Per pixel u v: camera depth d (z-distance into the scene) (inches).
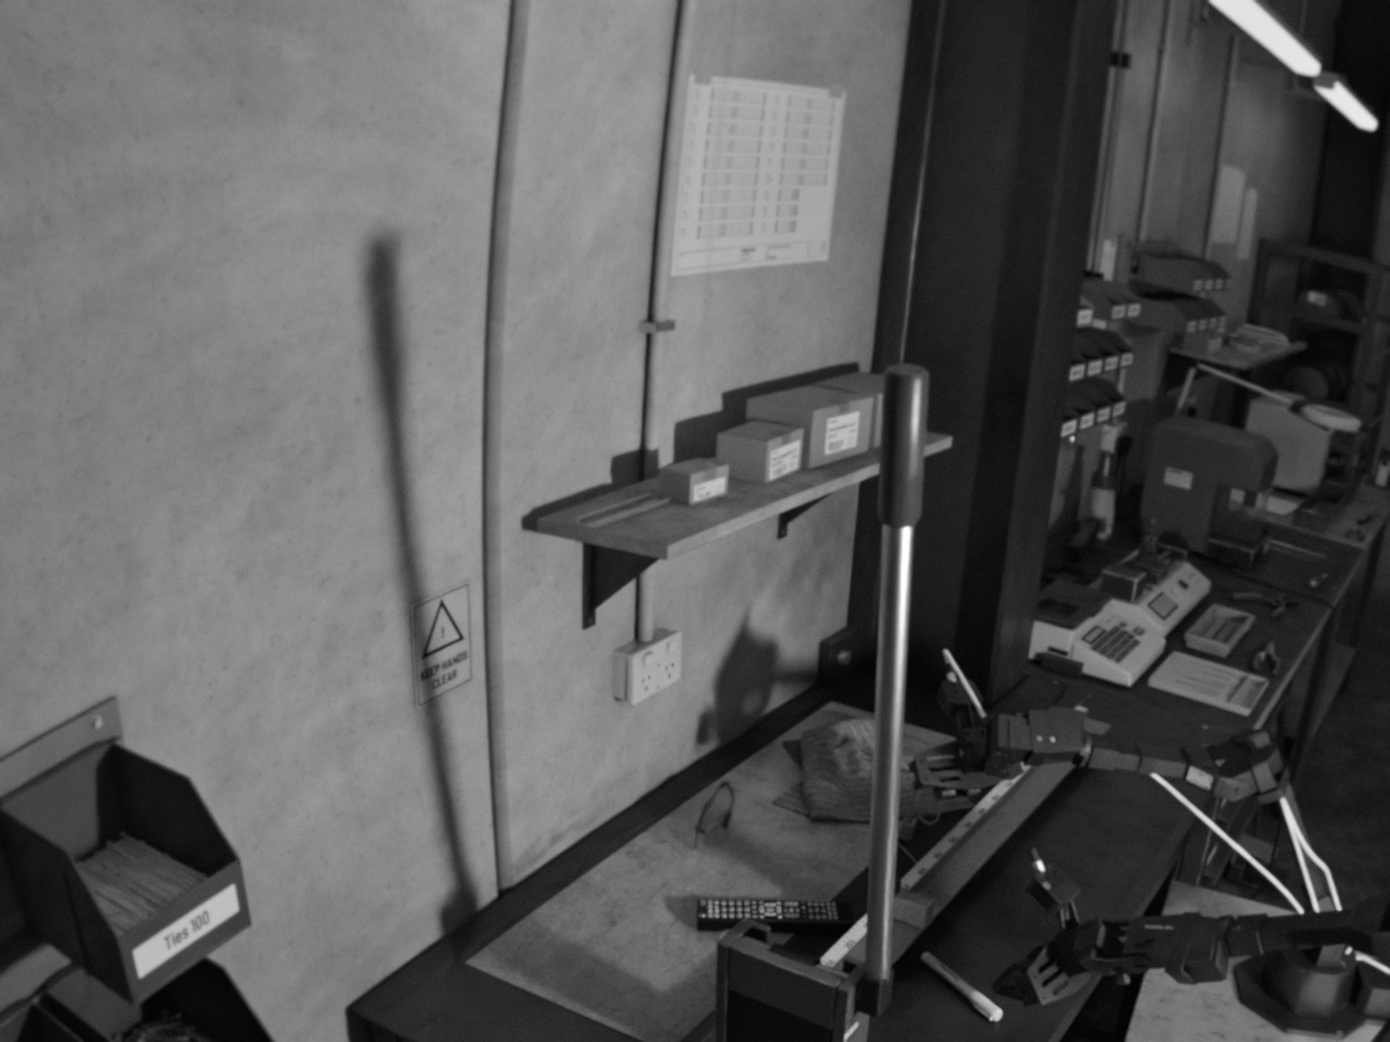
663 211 57.10
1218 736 92.82
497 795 65.52
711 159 59.18
